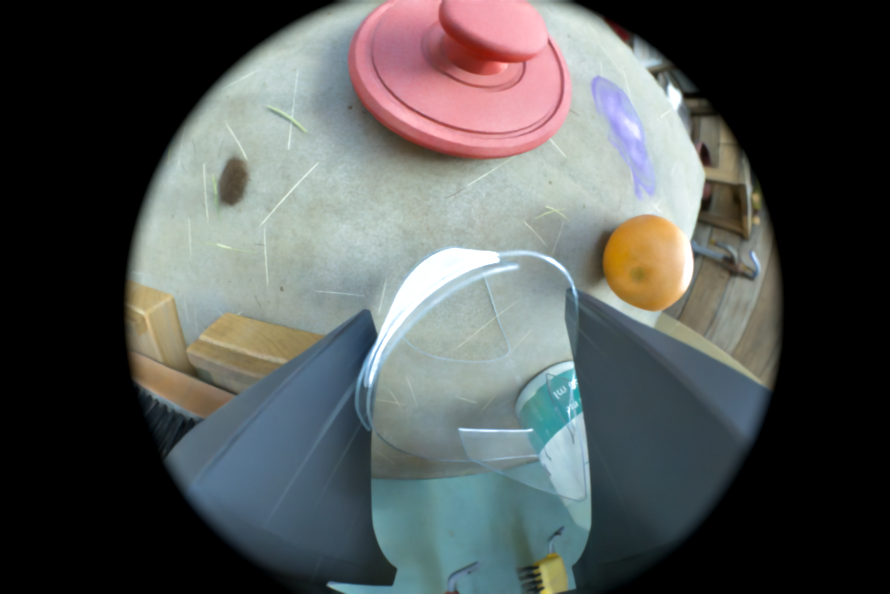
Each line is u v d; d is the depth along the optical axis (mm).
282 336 97
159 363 52
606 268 122
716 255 543
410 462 205
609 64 65
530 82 60
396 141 81
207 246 70
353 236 97
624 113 87
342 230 94
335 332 56
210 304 84
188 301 76
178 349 75
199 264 72
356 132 74
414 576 109
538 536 173
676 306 833
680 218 145
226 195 61
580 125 91
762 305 324
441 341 137
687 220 150
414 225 102
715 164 476
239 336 80
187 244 63
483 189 101
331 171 80
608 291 157
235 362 68
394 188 92
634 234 95
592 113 87
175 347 72
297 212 83
